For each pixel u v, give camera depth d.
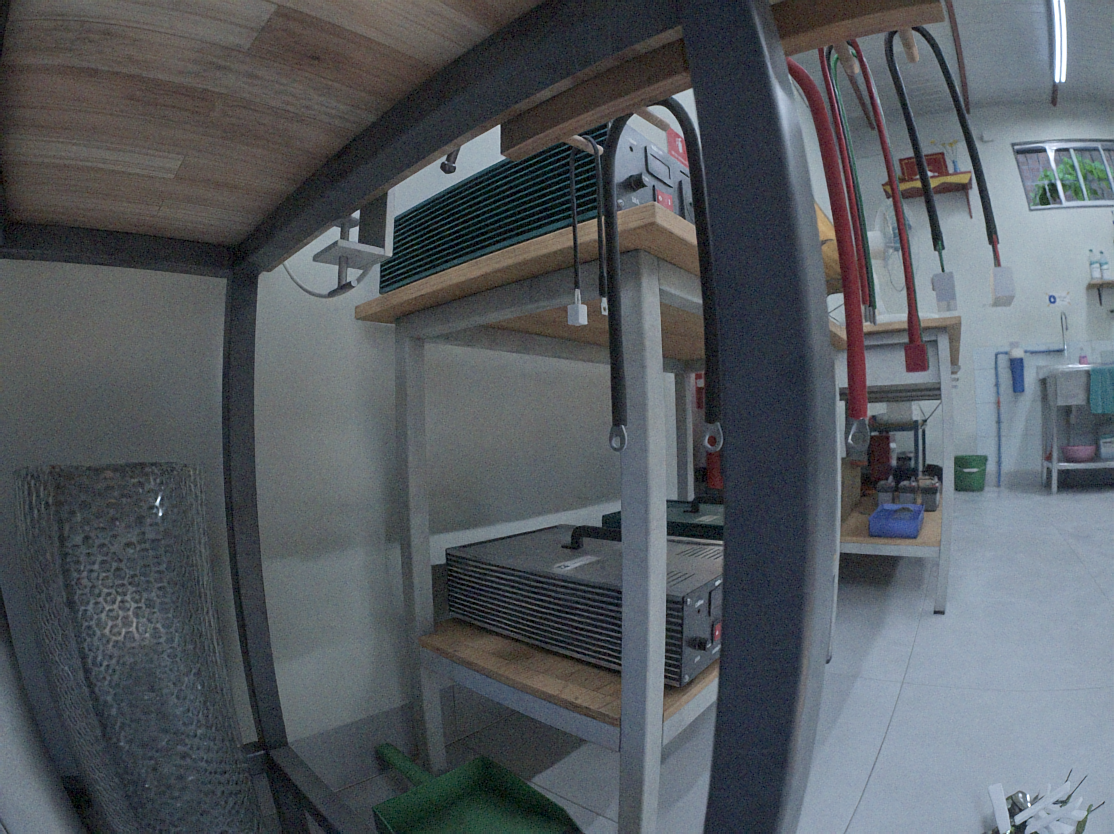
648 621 0.438
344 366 0.695
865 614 1.233
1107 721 0.429
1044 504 2.240
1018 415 2.979
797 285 0.142
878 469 2.330
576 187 0.455
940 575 1.141
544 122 0.302
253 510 0.517
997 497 2.676
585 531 0.731
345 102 0.285
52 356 0.420
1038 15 1.610
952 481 1.134
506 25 0.225
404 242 0.640
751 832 0.143
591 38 0.204
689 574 0.584
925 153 3.331
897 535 1.252
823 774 0.618
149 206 0.377
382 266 0.677
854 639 1.088
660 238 0.422
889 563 1.670
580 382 1.070
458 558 0.723
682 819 0.573
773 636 0.145
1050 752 0.455
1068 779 0.366
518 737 0.812
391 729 0.708
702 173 0.278
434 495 0.799
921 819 0.454
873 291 0.232
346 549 0.685
